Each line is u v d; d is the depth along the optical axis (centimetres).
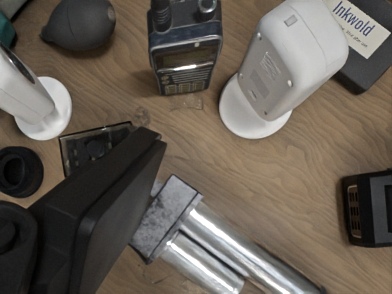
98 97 33.7
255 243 28.2
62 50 34.1
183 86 30.0
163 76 27.5
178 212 28.7
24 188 34.1
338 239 30.2
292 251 31.1
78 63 33.9
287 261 28.5
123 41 32.8
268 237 31.4
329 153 29.7
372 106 28.7
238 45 30.6
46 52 34.5
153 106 32.7
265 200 31.2
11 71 23.1
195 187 32.5
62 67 34.3
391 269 29.4
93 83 33.7
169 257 29.8
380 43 26.8
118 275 34.8
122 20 32.6
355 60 27.3
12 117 35.9
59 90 33.9
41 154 35.5
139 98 32.9
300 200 30.6
